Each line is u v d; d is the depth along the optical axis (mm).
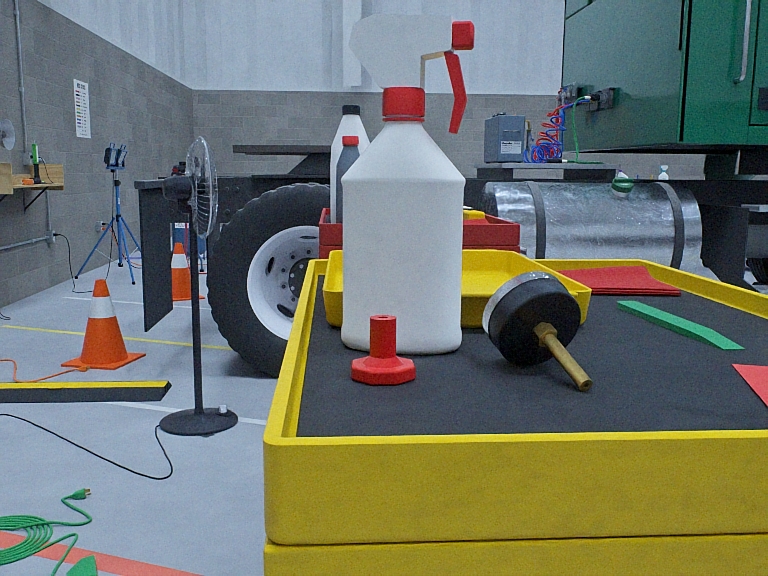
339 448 327
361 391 466
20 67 6004
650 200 3997
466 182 4500
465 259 968
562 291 504
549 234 3900
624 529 342
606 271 945
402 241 544
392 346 489
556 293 500
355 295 562
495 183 4091
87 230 7700
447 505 334
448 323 556
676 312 738
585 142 5337
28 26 6220
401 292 550
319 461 327
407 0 13567
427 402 445
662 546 345
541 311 505
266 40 13509
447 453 330
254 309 3758
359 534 334
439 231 543
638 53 4408
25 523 2231
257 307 3773
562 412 428
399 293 550
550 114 5245
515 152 4703
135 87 9588
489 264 970
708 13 3831
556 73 13953
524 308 498
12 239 5899
